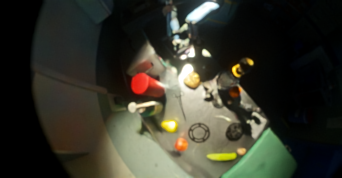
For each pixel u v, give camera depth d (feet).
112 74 0.958
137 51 1.054
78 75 0.313
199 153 1.038
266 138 1.102
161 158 0.678
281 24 7.644
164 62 1.768
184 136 1.173
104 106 0.516
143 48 1.084
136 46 1.093
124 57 0.992
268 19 8.743
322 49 2.323
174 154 0.909
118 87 0.963
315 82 2.367
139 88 0.756
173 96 1.479
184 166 0.782
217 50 4.108
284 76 5.173
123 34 2.357
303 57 4.154
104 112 0.472
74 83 0.231
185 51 1.932
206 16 1.057
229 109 1.446
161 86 1.200
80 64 0.370
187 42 1.473
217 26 2.569
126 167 0.245
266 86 4.692
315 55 3.055
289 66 5.737
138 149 0.534
